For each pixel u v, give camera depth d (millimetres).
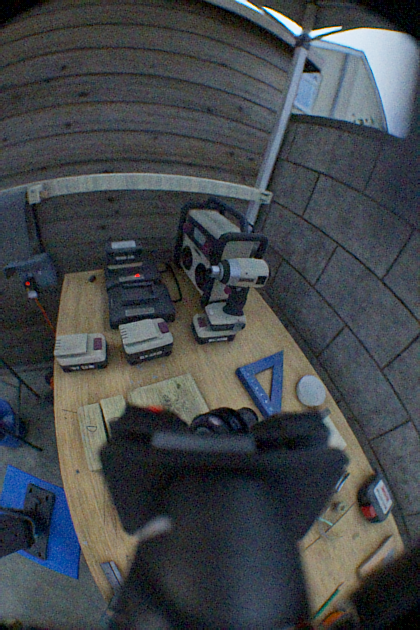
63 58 190
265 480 61
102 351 423
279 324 663
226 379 487
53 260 790
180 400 408
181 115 538
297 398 482
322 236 716
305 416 93
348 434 423
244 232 476
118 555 193
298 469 60
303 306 885
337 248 665
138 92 417
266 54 338
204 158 709
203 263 584
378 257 517
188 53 322
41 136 399
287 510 52
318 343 830
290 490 61
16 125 311
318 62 311
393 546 165
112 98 405
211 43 291
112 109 439
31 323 967
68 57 196
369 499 266
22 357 1107
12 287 768
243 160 759
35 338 1053
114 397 364
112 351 476
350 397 684
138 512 70
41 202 586
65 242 759
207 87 463
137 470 66
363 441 608
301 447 80
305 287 856
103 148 545
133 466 66
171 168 704
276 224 940
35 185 375
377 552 165
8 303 810
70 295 570
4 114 247
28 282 722
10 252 435
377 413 561
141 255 593
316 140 572
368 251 548
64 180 413
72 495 248
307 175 687
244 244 509
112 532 222
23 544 121
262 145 716
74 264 855
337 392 747
